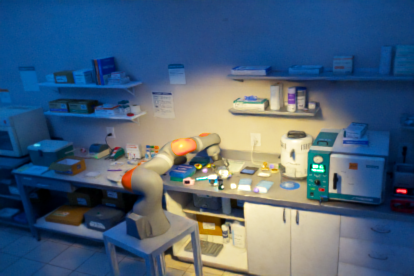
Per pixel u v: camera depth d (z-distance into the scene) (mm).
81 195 3970
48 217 3792
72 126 4035
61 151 3556
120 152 3738
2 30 3906
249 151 3335
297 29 2825
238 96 3199
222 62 3140
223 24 3020
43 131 3987
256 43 2977
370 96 2806
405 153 2826
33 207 4283
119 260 3477
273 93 2891
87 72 3495
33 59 3894
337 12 2682
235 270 3219
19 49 3915
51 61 3815
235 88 3182
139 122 3679
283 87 3026
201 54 3184
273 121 3164
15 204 4378
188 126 3493
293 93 2802
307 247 2759
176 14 3136
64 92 3902
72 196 4035
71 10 3504
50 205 4305
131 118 3408
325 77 2647
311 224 2676
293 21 2814
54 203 4347
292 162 2896
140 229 2313
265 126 3208
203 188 2901
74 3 3464
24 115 3762
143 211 2313
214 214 3251
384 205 2505
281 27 2862
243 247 3329
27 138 3816
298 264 2844
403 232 2445
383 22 2599
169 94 3442
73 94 3867
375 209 2464
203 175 3130
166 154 2495
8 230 4091
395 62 2513
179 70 3314
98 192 4043
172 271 3286
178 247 3361
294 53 2897
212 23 3050
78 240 3830
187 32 3158
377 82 2753
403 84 2694
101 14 3401
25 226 3915
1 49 4008
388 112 2801
